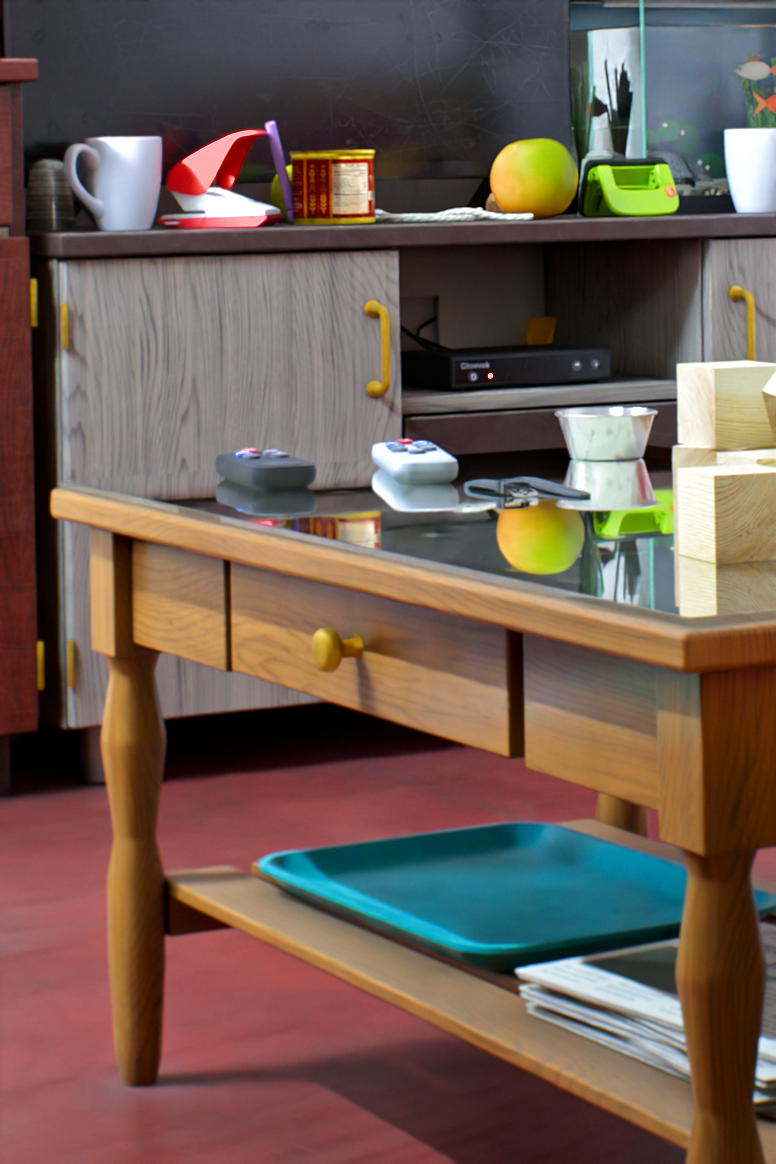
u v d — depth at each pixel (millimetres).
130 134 3782
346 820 3362
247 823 3356
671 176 3941
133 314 3541
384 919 2200
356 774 3612
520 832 2489
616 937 2140
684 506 1903
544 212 3821
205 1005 2638
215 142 3669
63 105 3743
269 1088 2400
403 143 3946
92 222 3972
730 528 1869
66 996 2676
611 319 4086
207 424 3582
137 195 3598
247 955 2800
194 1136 2287
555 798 3456
